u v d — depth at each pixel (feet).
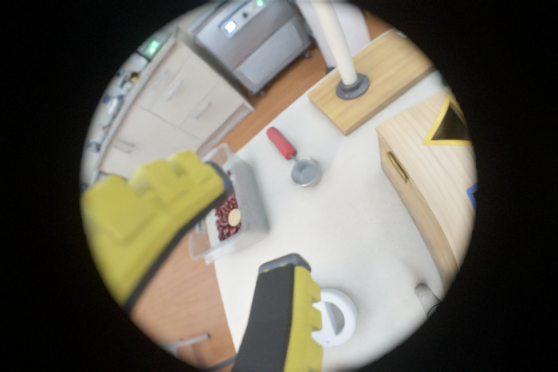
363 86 0.812
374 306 0.600
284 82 5.123
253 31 3.748
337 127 0.888
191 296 4.631
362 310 0.617
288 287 0.192
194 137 5.386
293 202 0.925
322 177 0.877
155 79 3.678
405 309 0.540
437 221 0.354
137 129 4.422
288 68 5.239
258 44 4.035
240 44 3.894
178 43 3.287
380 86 0.779
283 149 0.969
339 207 0.789
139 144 4.787
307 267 0.230
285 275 0.208
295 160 0.920
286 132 1.101
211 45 3.680
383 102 0.759
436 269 0.526
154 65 3.338
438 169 0.378
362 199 0.745
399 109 0.758
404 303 0.549
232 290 0.971
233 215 0.973
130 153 4.737
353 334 0.602
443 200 0.356
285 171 1.015
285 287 0.194
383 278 0.615
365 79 0.815
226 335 3.651
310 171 0.917
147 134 4.665
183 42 3.494
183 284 4.964
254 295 0.215
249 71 4.522
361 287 0.646
